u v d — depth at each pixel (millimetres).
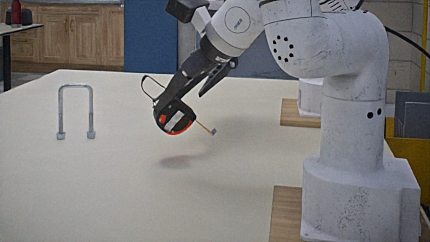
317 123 1159
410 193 623
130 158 961
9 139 1061
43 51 6178
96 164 929
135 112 1273
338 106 652
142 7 3981
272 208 732
